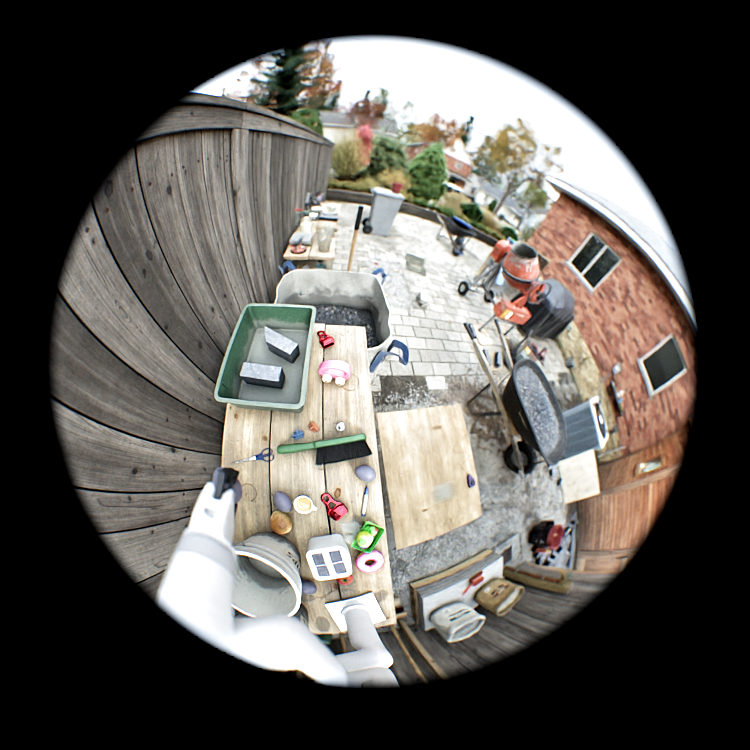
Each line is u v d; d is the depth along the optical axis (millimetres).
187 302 400
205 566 59
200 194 277
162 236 210
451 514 1223
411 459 1426
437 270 3091
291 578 231
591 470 1170
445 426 1641
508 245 1964
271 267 1213
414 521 1157
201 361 509
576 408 1682
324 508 526
